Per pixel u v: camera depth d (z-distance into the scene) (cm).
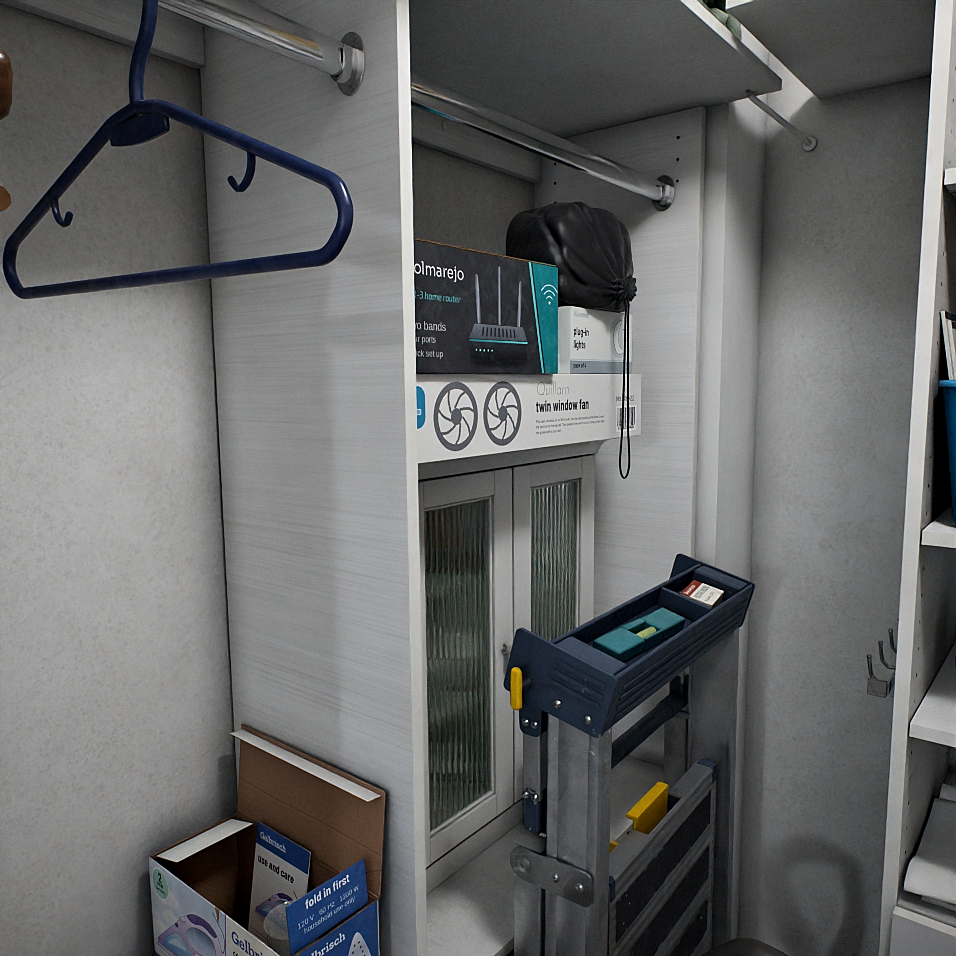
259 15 62.6
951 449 85.6
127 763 85.0
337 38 71.9
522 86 108.6
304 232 77.5
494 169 127.1
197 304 87.6
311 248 77.1
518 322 87.9
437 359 77.9
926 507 88.4
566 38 93.5
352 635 79.4
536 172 133.8
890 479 123.3
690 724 117.9
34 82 73.0
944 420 94.2
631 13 87.2
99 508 80.6
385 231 70.7
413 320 71.4
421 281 75.3
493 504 104.9
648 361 126.3
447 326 78.7
